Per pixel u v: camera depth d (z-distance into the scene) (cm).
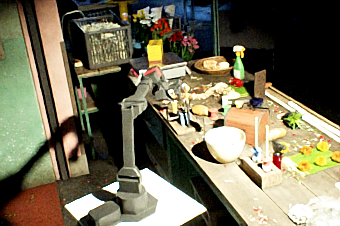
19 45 286.7
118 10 551.7
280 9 496.4
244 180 185.6
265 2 767.1
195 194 249.7
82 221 177.9
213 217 225.6
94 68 333.1
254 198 173.6
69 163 329.1
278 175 178.2
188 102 224.7
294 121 221.2
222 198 179.9
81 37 340.6
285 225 157.5
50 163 324.5
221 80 295.1
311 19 712.4
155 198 186.7
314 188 176.4
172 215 176.7
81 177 333.4
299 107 238.5
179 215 176.3
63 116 314.5
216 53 338.7
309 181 181.1
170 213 178.0
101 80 416.9
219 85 282.0
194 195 252.8
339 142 205.8
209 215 221.3
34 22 284.1
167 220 174.1
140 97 181.2
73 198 308.9
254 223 159.9
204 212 244.1
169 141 253.0
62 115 314.0
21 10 279.3
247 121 208.5
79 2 544.4
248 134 210.4
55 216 292.0
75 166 331.6
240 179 186.5
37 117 308.4
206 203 227.3
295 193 174.4
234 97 265.4
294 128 222.6
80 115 402.1
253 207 167.9
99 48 334.3
